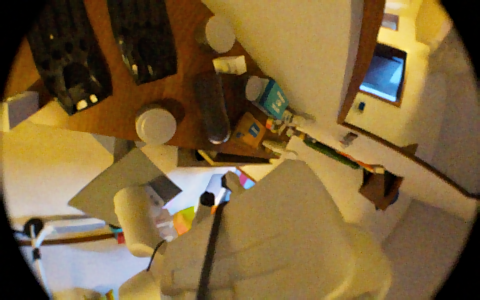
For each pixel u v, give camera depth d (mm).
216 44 221
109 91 160
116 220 363
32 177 307
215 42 217
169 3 152
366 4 72
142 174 393
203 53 259
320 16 140
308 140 1315
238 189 105
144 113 192
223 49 237
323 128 758
